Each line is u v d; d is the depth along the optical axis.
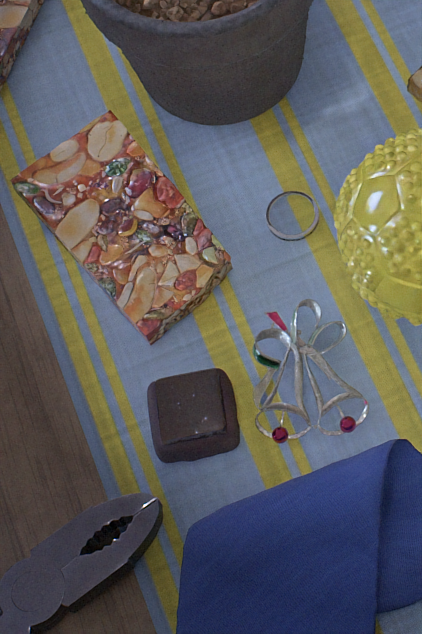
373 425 0.522
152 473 0.514
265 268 0.552
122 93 0.590
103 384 0.530
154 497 0.500
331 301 0.545
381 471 0.491
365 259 0.499
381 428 0.521
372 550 0.490
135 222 0.549
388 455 0.509
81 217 0.551
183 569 0.489
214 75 0.539
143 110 0.586
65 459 0.519
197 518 0.506
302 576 0.491
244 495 0.510
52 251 0.556
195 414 0.506
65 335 0.539
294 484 0.495
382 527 0.500
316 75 0.593
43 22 0.607
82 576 0.487
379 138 0.579
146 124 0.583
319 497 0.490
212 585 0.487
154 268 0.541
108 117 0.572
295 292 0.547
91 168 0.561
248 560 0.489
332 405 0.521
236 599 0.488
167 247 0.545
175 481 0.512
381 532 0.499
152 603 0.492
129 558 0.491
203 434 0.504
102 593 0.496
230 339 0.538
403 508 0.504
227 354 0.535
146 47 0.516
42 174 0.560
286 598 0.489
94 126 0.570
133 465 0.515
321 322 0.541
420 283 0.493
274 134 0.580
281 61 0.556
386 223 0.492
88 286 0.549
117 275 0.539
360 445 0.518
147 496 0.500
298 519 0.489
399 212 0.491
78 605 0.488
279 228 0.560
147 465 0.515
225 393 0.514
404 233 0.488
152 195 0.555
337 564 0.491
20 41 0.597
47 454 0.520
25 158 0.575
